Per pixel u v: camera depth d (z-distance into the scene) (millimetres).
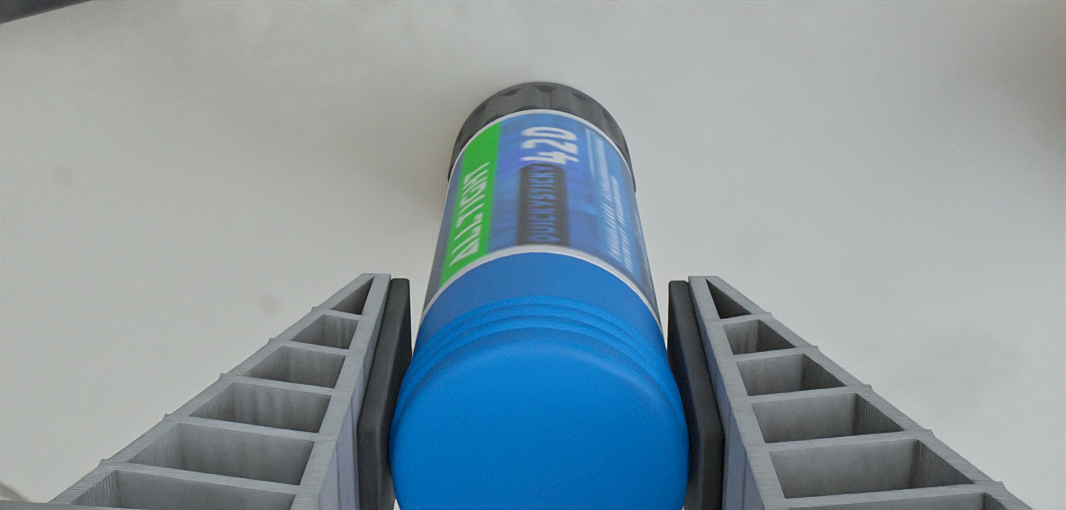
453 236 157
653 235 208
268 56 216
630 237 154
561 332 119
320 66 214
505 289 130
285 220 220
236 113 218
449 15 209
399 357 139
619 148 192
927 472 101
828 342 205
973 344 201
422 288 217
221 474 114
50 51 223
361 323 136
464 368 119
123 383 230
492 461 120
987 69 194
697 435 117
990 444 203
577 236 144
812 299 205
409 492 122
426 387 120
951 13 194
